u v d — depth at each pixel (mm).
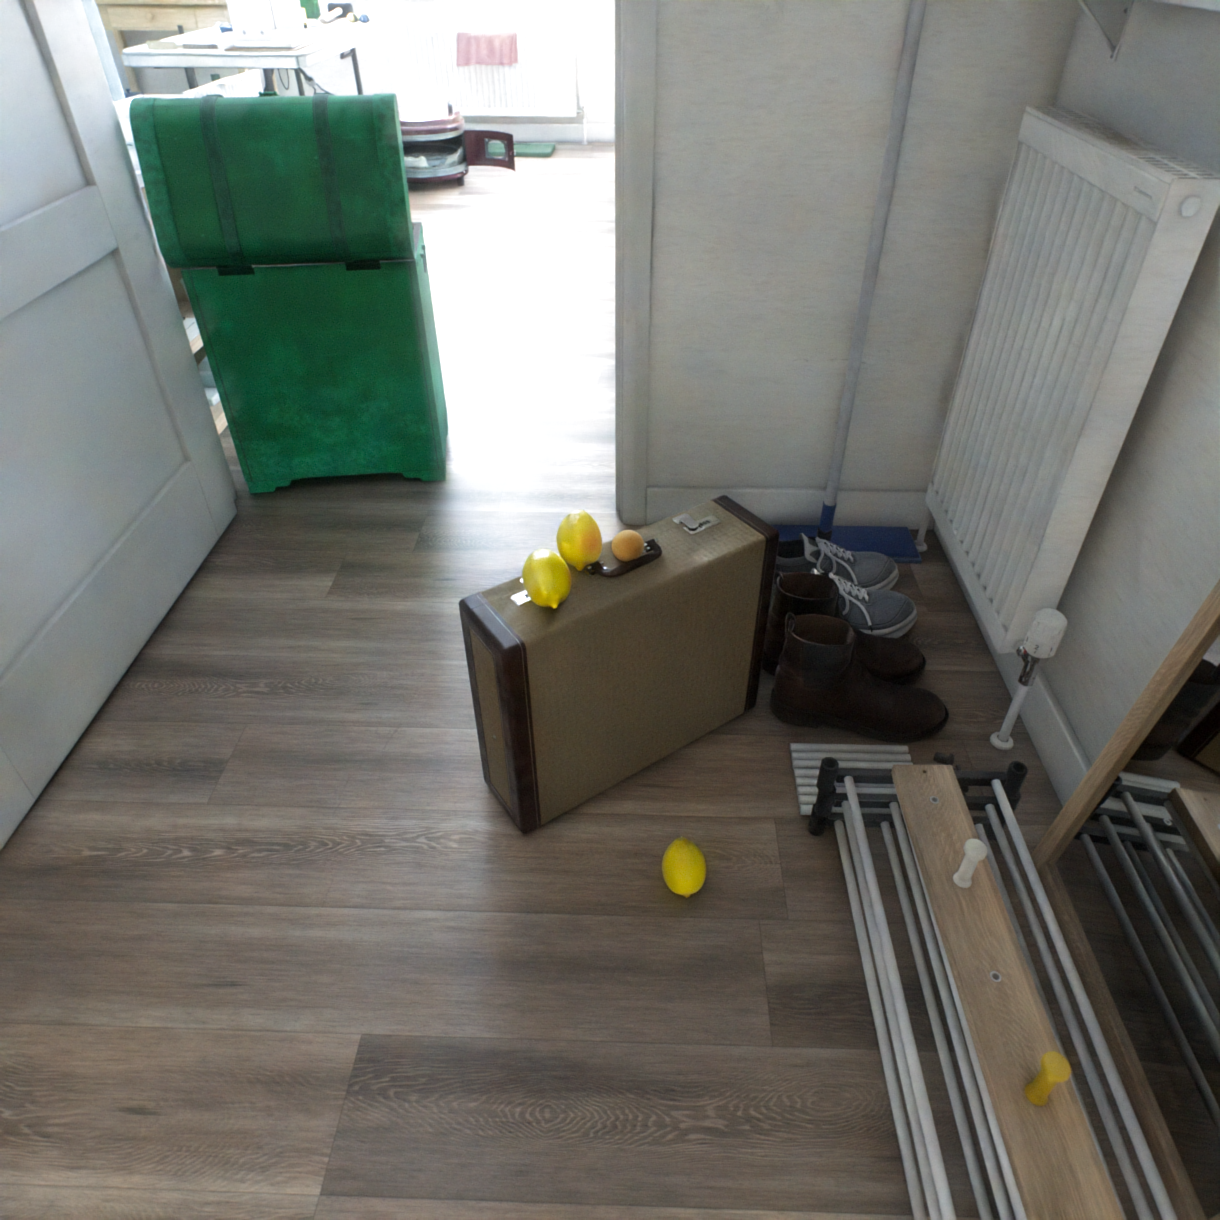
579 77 5040
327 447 1980
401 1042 1034
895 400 1736
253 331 1799
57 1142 949
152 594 1612
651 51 1370
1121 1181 919
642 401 1739
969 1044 906
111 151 1465
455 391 2466
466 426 2295
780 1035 1040
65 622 1369
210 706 1476
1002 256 1373
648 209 1515
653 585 1143
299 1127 961
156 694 1499
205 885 1202
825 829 1277
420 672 1544
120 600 1513
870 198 1506
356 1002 1072
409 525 1919
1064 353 1176
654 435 1801
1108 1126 889
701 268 1588
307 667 1554
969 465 1494
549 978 1097
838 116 1430
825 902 1182
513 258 3436
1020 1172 795
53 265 1327
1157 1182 804
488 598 1119
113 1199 907
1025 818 1293
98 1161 934
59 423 1367
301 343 1827
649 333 1654
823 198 1509
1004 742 1401
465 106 5067
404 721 1449
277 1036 1039
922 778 1161
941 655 1581
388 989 1085
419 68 4953
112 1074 1005
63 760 1370
